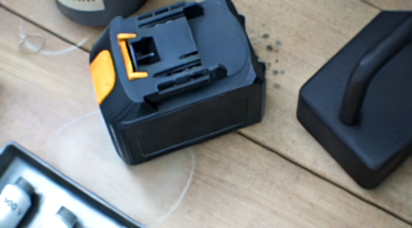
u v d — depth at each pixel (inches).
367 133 15.23
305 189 16.07
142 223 15.83
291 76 17.85
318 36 18.52
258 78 15.45
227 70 15.49
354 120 15.14
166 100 15.19
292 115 17.20
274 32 18.68
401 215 15.55
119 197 16.23
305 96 15.90
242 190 16.15
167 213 15.94
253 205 15.93
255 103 16.15
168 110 15.05
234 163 16.56
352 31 18.56
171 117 15.30
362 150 15.01
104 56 15.53
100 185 16.43
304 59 18.13
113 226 15.70
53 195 16.22
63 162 16.84
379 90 15.84
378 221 15.49
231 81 15.37
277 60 18.14
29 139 17.26
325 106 15.69
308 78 17.79
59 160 16.88
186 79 15.04
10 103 17.92
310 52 18.24
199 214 15.88
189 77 15.01
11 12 19.78
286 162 16.49
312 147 16.67
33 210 16.02
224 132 16.83
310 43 18.41
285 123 17.08
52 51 18.80
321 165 16.38
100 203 15.30
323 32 18.59
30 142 17.21
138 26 15.70
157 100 15.21
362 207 15.71
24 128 17.46
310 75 17.83
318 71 16.28
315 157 16.51
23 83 18.25
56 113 17.65
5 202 15.22
